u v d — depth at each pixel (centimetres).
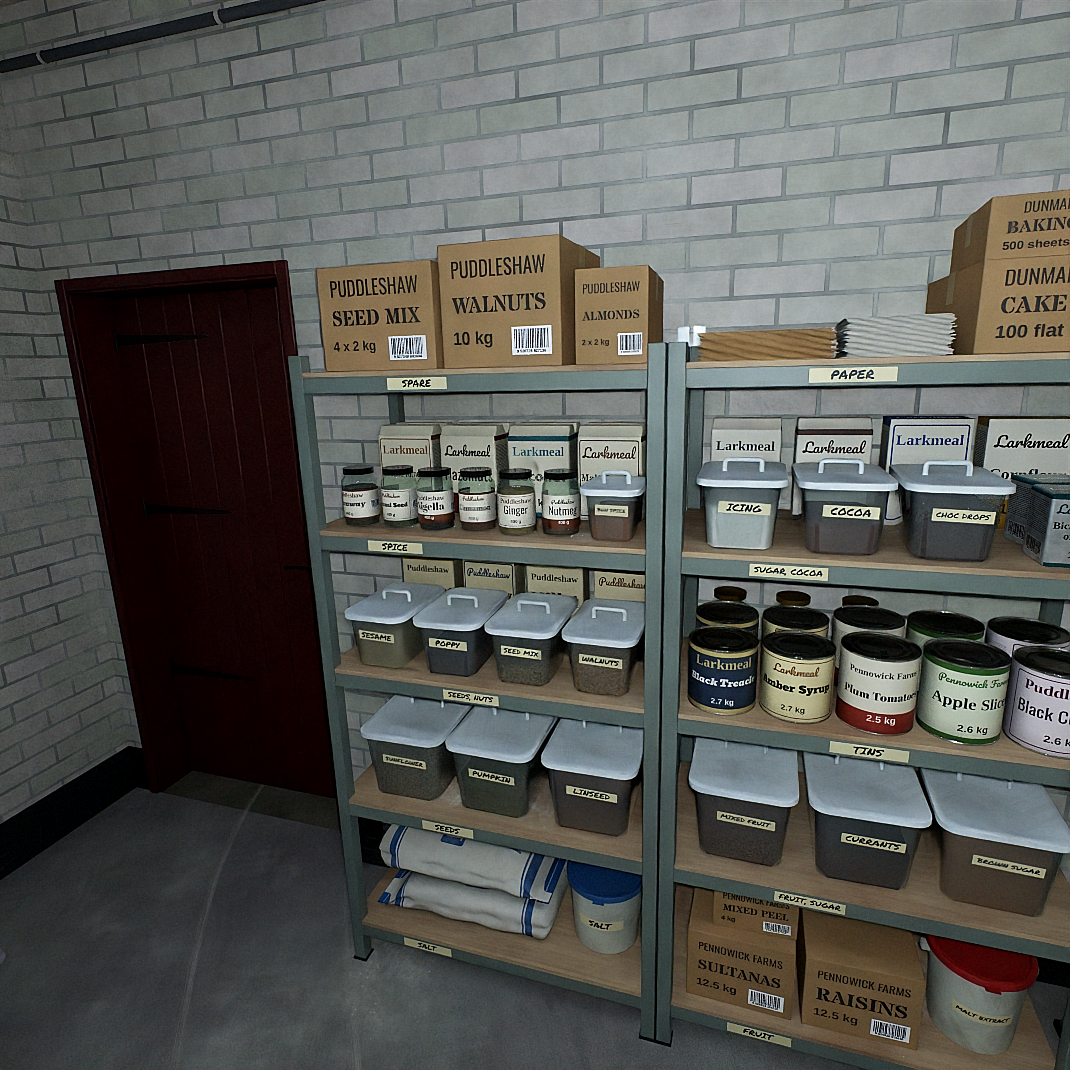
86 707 265.6
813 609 169.5
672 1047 173.4
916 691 140.7
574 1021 180.9
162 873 238.8
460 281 150.6
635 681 167.2
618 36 165.6
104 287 230.1
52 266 236.8
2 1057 175.6
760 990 165.6
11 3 216.1
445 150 185.1
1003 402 158.8
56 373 247.9
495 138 180.3
